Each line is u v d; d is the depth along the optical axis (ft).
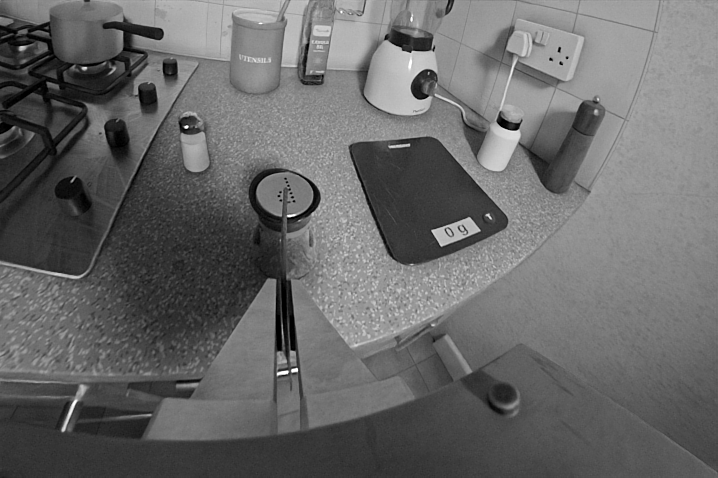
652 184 0.551
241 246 0.513
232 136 1.056
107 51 0.990
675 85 0.610
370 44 2.391
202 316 0.237
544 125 1.265
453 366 0.784
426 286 0.475
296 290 0.200
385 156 1.114
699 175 0.361
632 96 0.806
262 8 1.956
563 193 0.876
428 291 0.455
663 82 0.675
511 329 0.717
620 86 0.884
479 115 1.788
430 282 0.491
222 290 0.336
